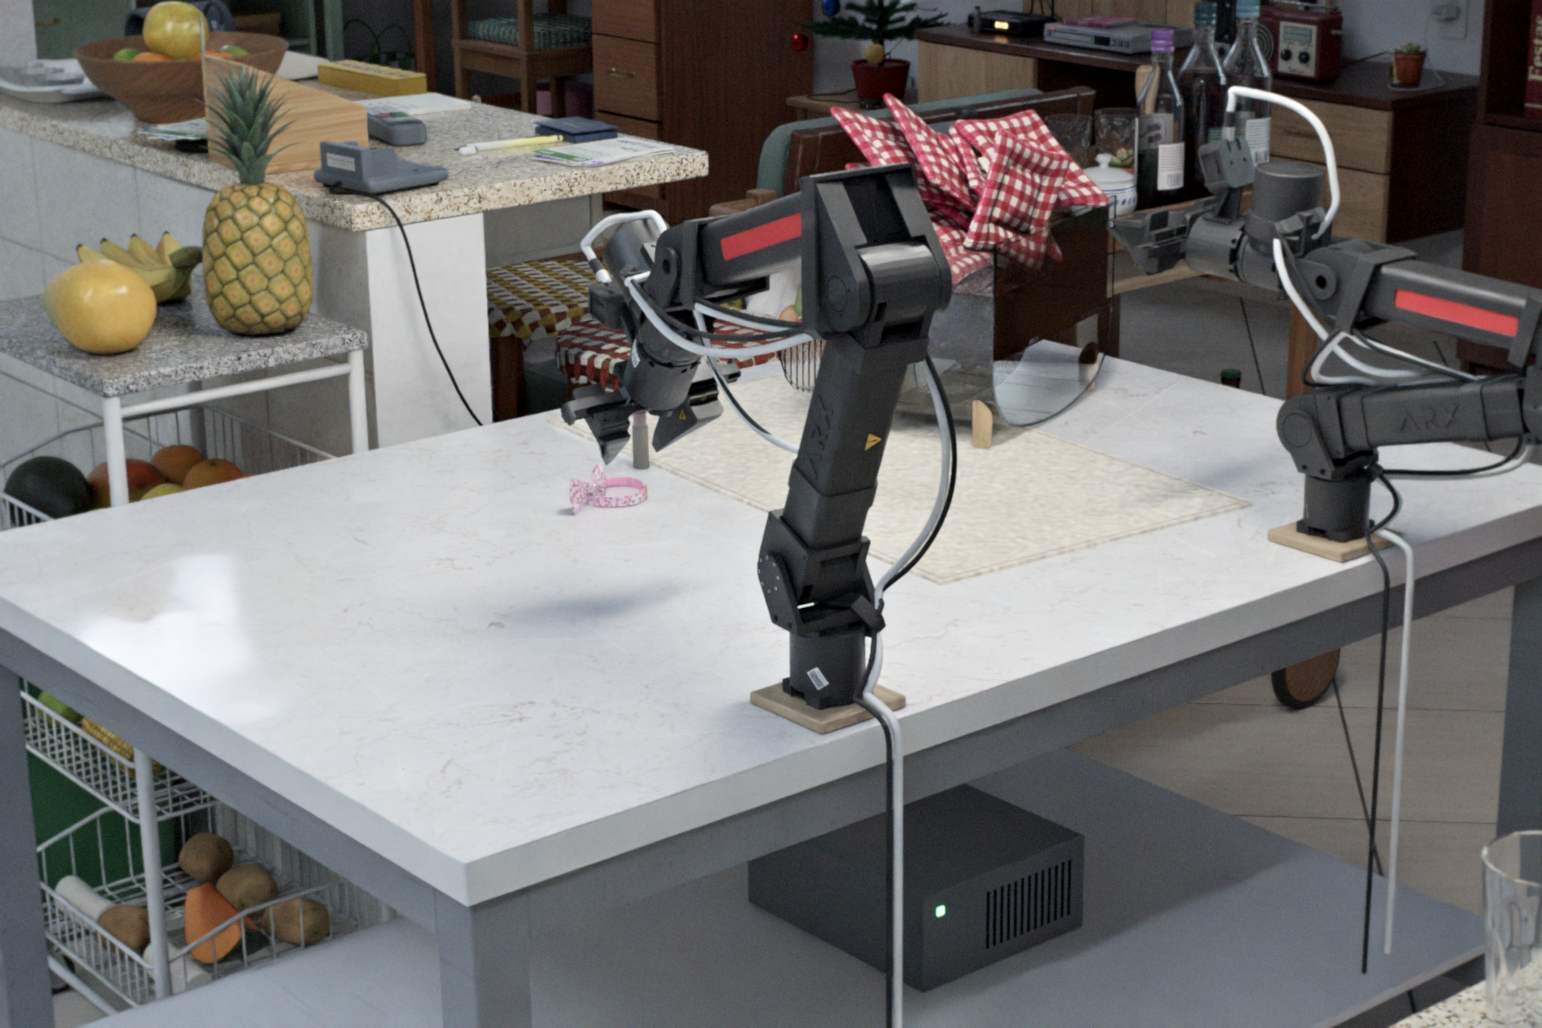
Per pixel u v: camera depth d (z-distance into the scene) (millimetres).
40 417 3759
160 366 2818
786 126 3971
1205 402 3048
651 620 2393
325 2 8349
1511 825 2850
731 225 2136
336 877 3261
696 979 2852
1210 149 2544
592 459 2866
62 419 3701
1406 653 2540
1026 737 2287
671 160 3200
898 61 7295
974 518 2645
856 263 1983
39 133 3539
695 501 2722
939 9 7430
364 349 3014
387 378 3023
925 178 2953
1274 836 3172
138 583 2505
